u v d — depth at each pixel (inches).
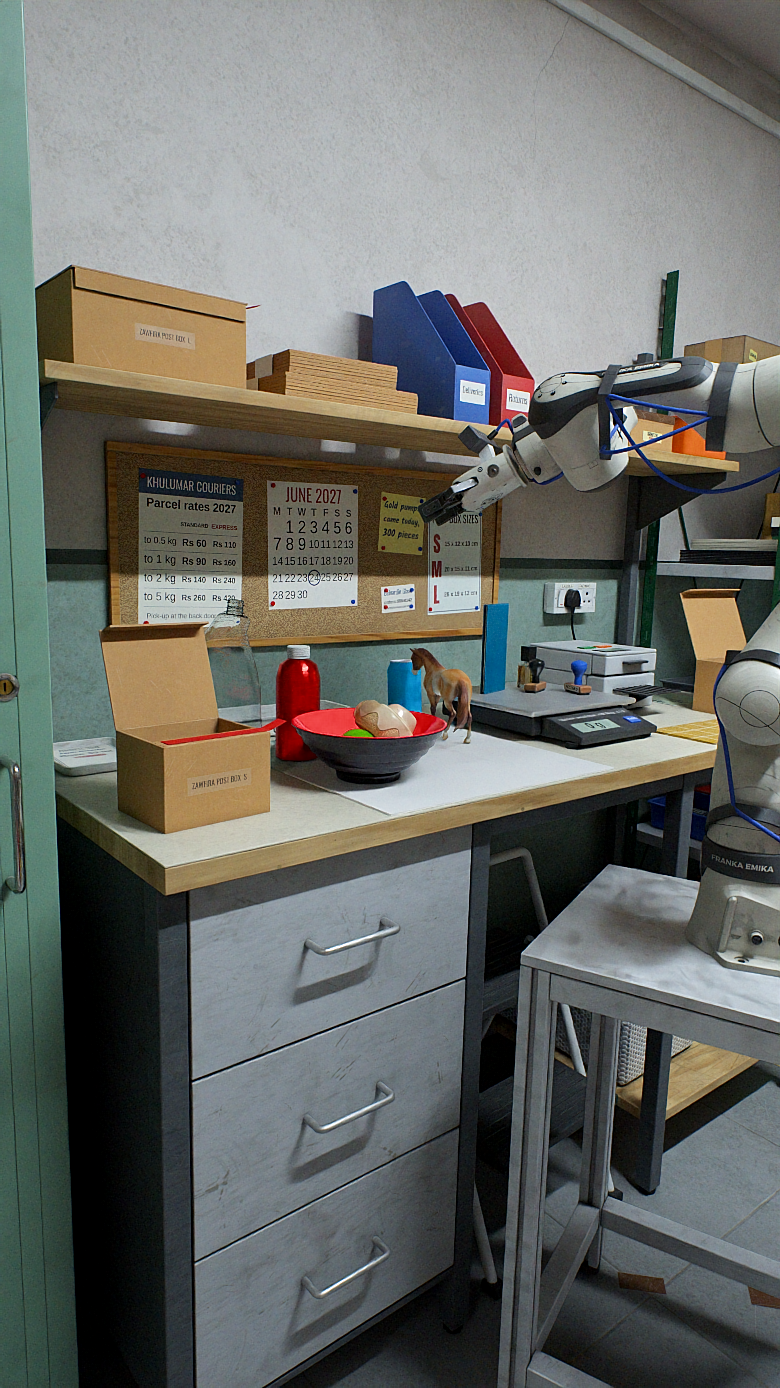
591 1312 57.49
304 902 42.98
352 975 45.62
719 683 42.16
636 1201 67.48
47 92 52.26
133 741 42.36
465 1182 53.81
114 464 57.39
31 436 36.75
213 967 40.30
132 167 55.89
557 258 80.00
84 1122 49.60
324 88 63.28
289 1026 43.55
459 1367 53.38
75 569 57.43
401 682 67.00
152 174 56.72
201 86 57.82
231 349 51.03
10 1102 40.45
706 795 101.16
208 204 59.29
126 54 54.67
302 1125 45.03
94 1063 47.30
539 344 80.20
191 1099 40.74
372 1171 48.81
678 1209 66.76
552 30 75.64
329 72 63.33
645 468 80.86
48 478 55.55
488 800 48.46
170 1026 39.37
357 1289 49.33
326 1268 47.59
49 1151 41.99
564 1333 55.89
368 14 64.57
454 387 59.91
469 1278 55.47
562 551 86.27
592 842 96.27
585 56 78.45
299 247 63.92
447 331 64.57
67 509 56.55
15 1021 40.04
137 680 44.89
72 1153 51.96
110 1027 44.79
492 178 73.99
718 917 44.01
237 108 59.54
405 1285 51.79
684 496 85.54
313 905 43.35
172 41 56.26
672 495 86.56
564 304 81.42
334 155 64.56
